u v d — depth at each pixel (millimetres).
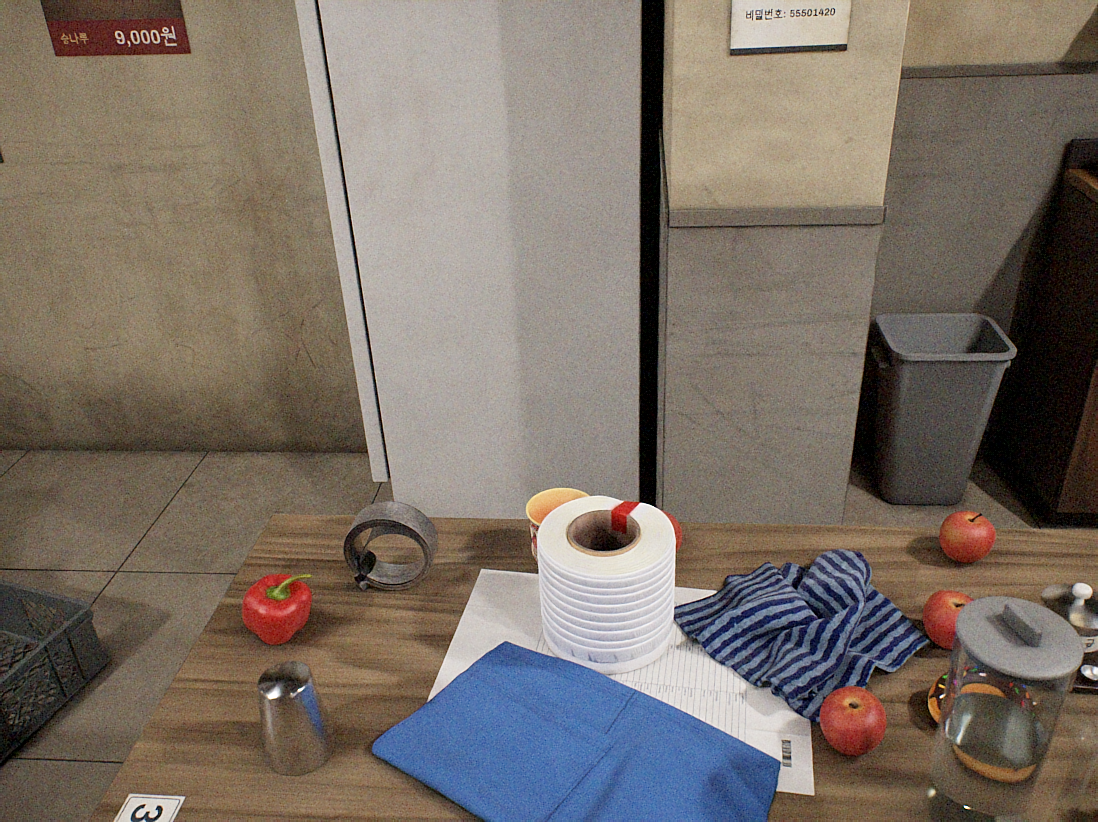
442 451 2139
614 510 1107
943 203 2400
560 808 925
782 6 1207
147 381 2866
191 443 2966
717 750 979
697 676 1074
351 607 1204
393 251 1909
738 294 1404
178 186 2550
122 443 2988
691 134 1297
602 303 1927
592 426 2074
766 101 1268
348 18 1695
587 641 1059
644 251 2532
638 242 1857
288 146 2470
